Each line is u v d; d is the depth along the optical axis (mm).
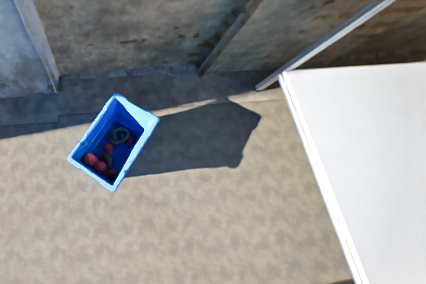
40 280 1007
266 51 1164
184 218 1078
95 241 1055
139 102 1289
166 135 1224
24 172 1176
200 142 1205
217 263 1011
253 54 1183
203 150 1190
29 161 1195
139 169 1165
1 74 1075
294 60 1026
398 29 1155
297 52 1189
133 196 1119
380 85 1038
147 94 1305
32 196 1133
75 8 890
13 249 1053
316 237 1035
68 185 1147
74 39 1069
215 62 1235
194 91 1303
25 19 762
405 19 1084
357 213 856
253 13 857
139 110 935
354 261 818
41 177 1164
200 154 1183
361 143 947
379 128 968
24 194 1137
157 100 1290
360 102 1011
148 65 1343
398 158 922
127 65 1327
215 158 1173
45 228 1080
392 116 985
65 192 1135
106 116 995
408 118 979
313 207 1079
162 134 1226
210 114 1259
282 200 1094
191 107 1277
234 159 1169
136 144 995
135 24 1001
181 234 1055
